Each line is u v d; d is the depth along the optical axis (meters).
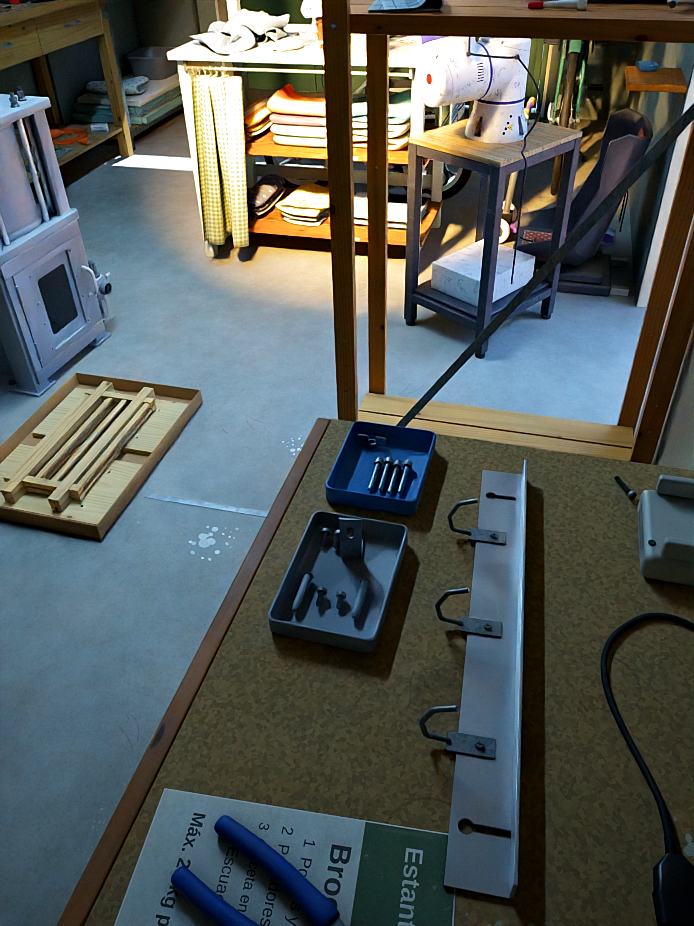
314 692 0.589
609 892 0.469
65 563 1.904
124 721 1.547
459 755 0.540
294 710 0.577
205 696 0.588
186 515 2.034
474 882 0.473
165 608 1.781
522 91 2.289
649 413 1.595
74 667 1.655
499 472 0.788
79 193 4.079
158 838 0.502
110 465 2.178
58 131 4.288
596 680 0.591
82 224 3.720
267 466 2.191
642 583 0.668
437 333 2.777
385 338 2.034
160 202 3.935
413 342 2.730
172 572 1.871
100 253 3.433
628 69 2.614
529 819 0.506
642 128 2.752
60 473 2.095
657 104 3.173
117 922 0.462
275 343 2.749
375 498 0.738
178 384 2.548
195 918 0.463
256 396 2.479
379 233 1.841
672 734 0.553
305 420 2.366
